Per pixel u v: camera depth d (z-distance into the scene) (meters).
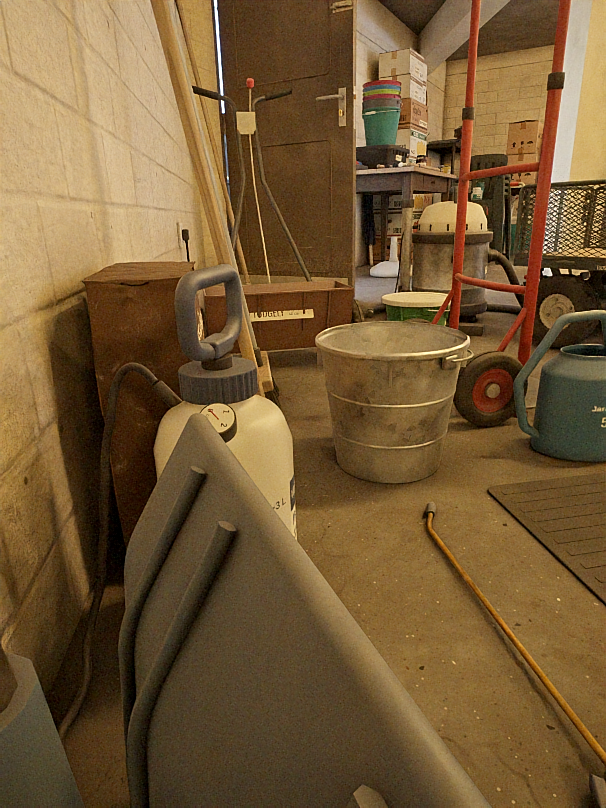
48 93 0.673
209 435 0.341
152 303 0.634
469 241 2.193
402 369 0.871
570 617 0.646
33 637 0.531
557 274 1.851
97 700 0.551
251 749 0.180
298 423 1.275
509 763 0.477
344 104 2.742
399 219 5.003
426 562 0.755
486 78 6.500
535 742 0.495
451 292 1.521
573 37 2.858
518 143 5.096
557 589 0.694
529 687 0.553
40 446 0.578
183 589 0.277
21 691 0.155
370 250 5.103
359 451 0.969
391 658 0.594
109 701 0.550
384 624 0.643
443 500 0.916
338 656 0.162
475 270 2.259
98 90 0.922
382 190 3.859
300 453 1.113
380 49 4.874
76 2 0.822
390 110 4.118
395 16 5.069
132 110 1.214
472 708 0.531
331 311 1.667
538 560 0.753
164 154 1.693
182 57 1.122
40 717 0.157
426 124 5.076
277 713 0.176
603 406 0.995
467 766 0.476
